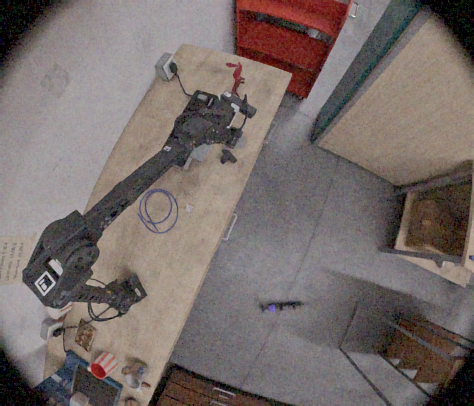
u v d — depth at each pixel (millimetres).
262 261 1544
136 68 674
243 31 1268
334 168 1640
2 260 400
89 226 257
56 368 616
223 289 1518
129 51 592
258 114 767
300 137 1680
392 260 1523
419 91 688
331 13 923
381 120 1010
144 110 779
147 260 695
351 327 1427
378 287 1494
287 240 1564
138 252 699
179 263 693
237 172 735
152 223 706
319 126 1510
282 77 793
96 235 283
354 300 1485
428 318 1427
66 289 233
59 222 240
